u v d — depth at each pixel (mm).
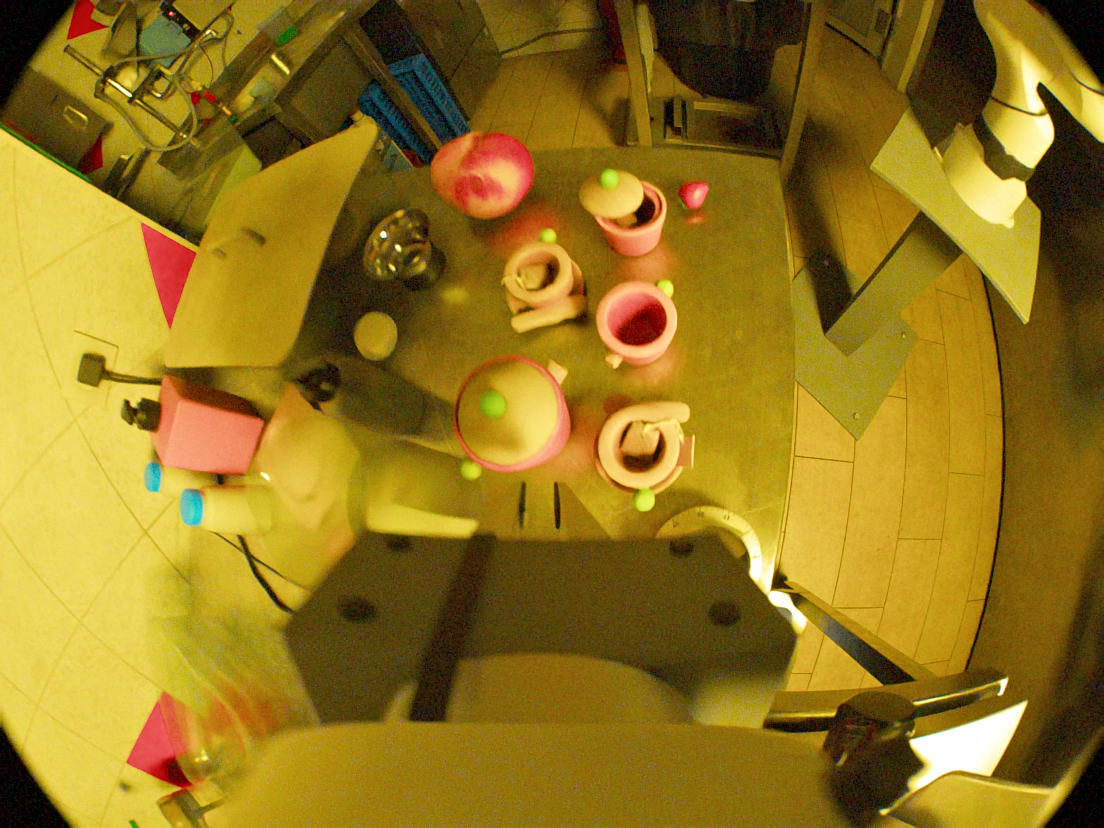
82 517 253
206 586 405
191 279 369
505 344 344
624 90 1401
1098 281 261
